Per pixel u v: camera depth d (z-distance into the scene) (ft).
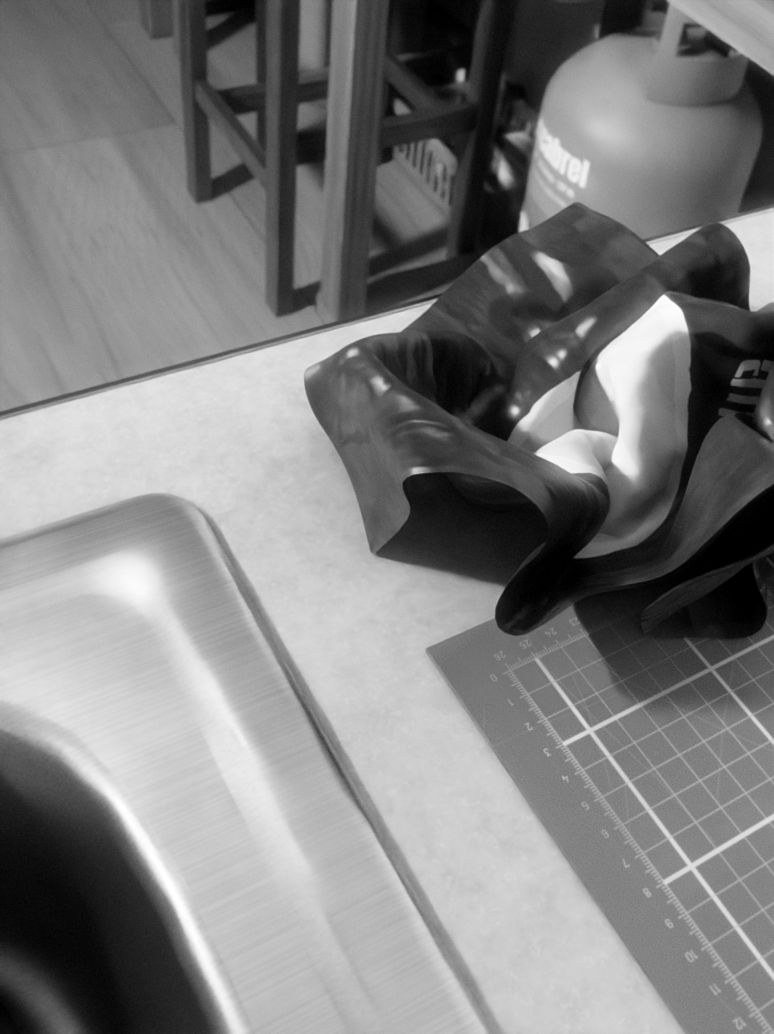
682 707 1.242
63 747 1.129
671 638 1.303
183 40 6.072
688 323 1.379
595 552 1.372
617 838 1.128
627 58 5.070
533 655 1.265
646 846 1.126
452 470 1.110
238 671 1.198
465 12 7.641
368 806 1.129
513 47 7.290
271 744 1.145
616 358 1.389
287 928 1.032
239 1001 0.985
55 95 7.326
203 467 1.407
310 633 1.259
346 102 5.073
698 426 1.439
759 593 1.326
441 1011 0.991
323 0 6.945
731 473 1.155
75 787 1.118
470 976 1.029
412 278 6.255
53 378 5.591
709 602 1.336
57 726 1.141
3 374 5.569
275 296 6.003
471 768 1.170
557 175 5.271
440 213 6.939
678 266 1.461
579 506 1.184
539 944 1.056
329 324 1.617
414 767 1.163
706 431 1.446
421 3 7.232
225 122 5.937
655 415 1.381
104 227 6.453
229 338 5.942
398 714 1.203
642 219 5.171
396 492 1.259
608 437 1.423
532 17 7.029
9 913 1.328
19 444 1.397
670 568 1.133
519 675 1.245
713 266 1.477
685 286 1.471
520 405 1.429
